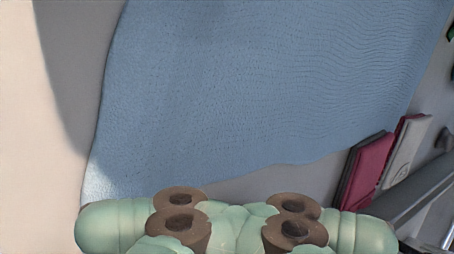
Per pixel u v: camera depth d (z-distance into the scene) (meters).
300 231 0.115
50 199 0.364
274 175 0.648
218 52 0.437
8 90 0.300
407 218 1.189
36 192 0.351
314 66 0.592
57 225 0.381
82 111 0.352
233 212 0.123
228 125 0.501
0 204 0.332
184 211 0.122
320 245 0.111
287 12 0.495
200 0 0.390
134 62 0.362
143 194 0.439
